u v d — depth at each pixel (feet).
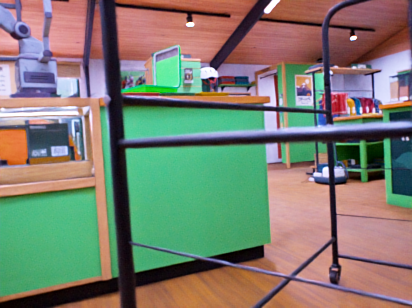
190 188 5.706
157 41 19.313
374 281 5.172
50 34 17.030
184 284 5.463
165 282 5.581
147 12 16.596
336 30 21.537
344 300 4.656
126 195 2.003
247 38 20.662
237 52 22.222
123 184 1.989
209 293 5.099
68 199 4.938
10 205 4.641
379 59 24.746
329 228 8.055
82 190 5.014
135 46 19.443
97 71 20.102
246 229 6.155
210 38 19.948
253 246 6.219
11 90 9.990
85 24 16.710
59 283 4.902
